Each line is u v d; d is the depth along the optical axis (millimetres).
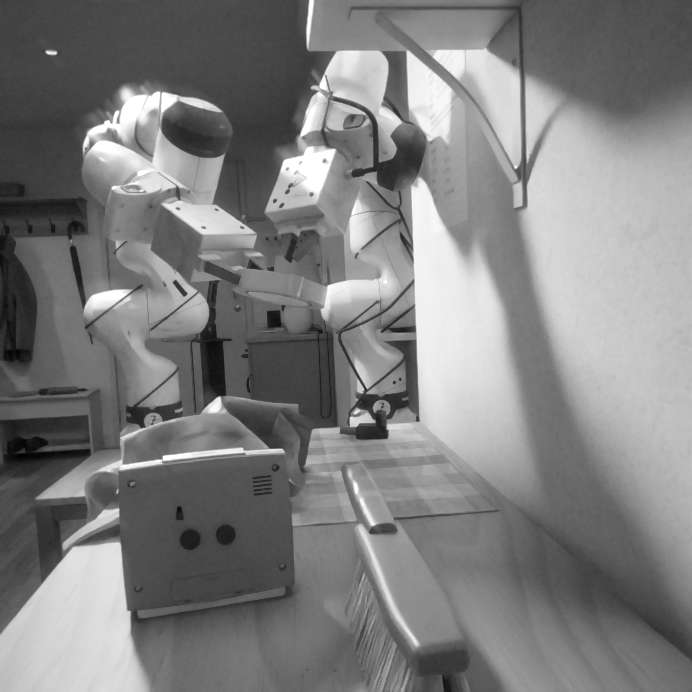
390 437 958
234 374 4680
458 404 897
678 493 400
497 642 393
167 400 1335
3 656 401
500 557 516
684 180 378
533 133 592
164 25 2861
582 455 527
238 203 4586
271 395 3048
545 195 573
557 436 574
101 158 843
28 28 2830
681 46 374
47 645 412
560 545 536
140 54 3180
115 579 507
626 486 461
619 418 466
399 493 690
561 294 551
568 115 520
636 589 455
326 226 778
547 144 563
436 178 950
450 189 878
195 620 436
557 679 353
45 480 3826
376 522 421
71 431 4593
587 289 504
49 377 4547
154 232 781
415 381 2878
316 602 454
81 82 3539
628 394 452
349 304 1338
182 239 750
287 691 353
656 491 424
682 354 388
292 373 3050
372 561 379
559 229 548
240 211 4592
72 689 364
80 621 442
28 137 4405
